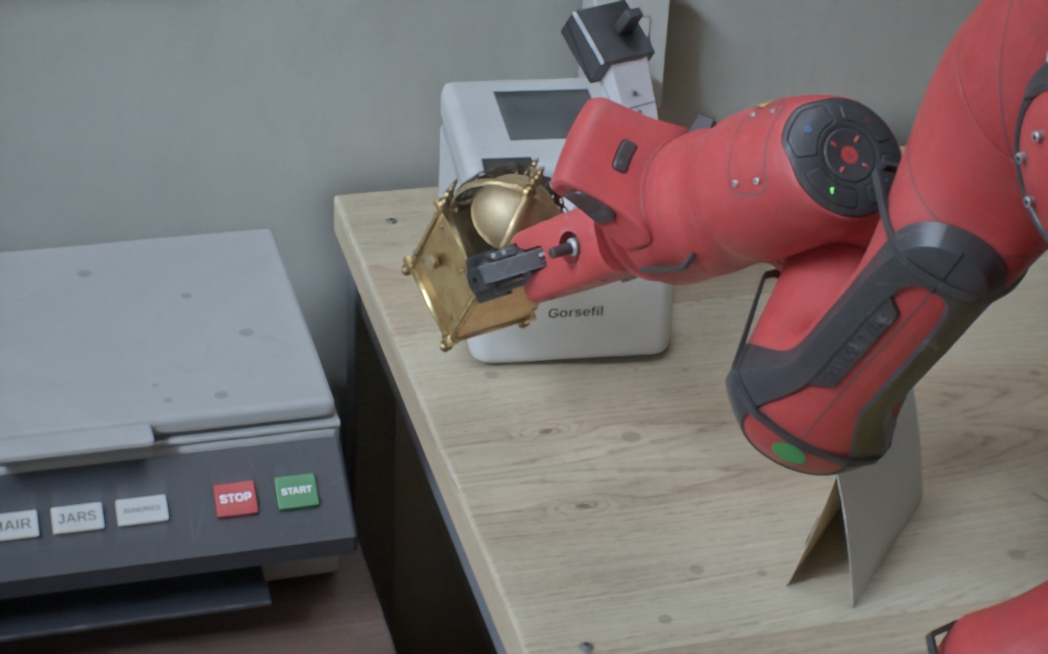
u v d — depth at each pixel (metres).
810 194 1.161
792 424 1.195
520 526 1.506
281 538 1.566
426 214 1.894
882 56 2.019
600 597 1.441
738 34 1.964
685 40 1.952
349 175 1.929
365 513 2.048
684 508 1.533
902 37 2.014
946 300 1.067
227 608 1.580
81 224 1.881
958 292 1.058
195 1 1.805
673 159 1.257
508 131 1.702
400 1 1.856
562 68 1.933
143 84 1.830
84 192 1.867
